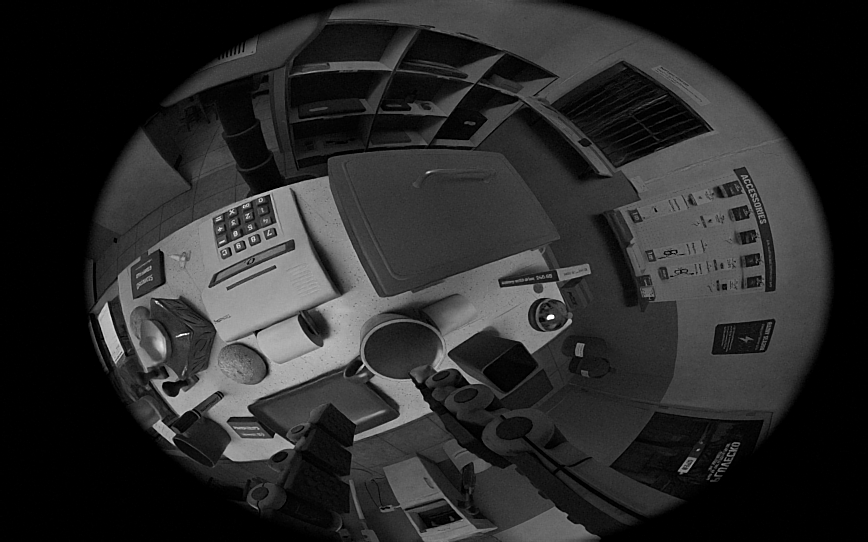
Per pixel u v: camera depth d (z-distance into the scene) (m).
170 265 0.110
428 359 0.182
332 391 0.201
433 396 0.057
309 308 0.201
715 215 0.474
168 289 0.105
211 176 0.615
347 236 0.258
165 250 0.103
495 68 0.607
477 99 1.017
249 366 0.142
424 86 0.745
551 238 0.315
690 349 0.805
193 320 0.113
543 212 0.322
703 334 0.713
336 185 0.185
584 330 1.674
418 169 0.233
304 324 0.176
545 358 1.566
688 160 0.449
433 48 0.339
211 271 0.142
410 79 0.635
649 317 1.087
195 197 0.563
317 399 0.187
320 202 0.245
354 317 0.244
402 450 0.888
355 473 0.620
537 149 1.155
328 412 0.062
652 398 0.865
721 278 0.560
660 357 1.044
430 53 0.389
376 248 0.196
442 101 0.886
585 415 1.089
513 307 0.355
